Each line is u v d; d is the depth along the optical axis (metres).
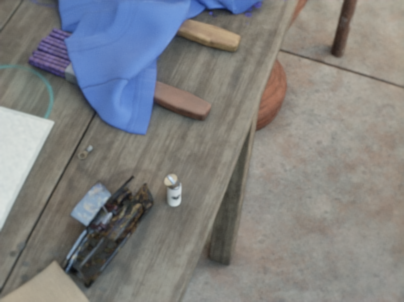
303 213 1.632
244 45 0.842
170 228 0.701
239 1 0.874
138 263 0.678
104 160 0.743
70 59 0.796
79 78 0.781
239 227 1.606
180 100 0.775
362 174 1.698
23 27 0.848
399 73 1.887
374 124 1.785
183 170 0.740
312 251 1.577
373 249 1.585
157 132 0.766
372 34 1.966
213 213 0.715
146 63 0.793
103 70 0.785
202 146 0.758
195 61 0.825
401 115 1.806
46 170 0.734
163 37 0.812
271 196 1.655
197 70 0.817
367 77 1.884
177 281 0.669
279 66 1.761
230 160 0.749
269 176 1.685
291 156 1.720
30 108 0.778
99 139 0.758
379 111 1.810
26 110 0.777
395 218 1.632
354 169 1.706
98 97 0.773
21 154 0.738
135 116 0.772
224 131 0.770
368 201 1.656
